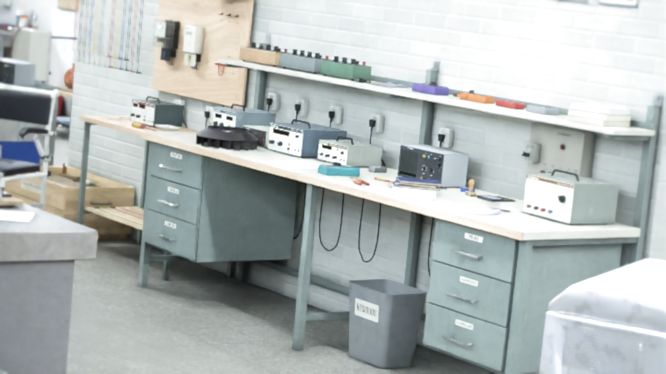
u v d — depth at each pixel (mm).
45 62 13510
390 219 8457
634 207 7140
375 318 7706
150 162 8962
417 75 8286
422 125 8179
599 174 7303
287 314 8708
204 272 9654
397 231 8413
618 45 7211
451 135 8059
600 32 7296
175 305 8659
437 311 7071
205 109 9830
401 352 7740
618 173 7213
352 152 8206
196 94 9834
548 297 6856
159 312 8451
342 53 8773
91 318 8161
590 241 6888
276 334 8207
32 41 13409
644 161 7028
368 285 7943
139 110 9811
